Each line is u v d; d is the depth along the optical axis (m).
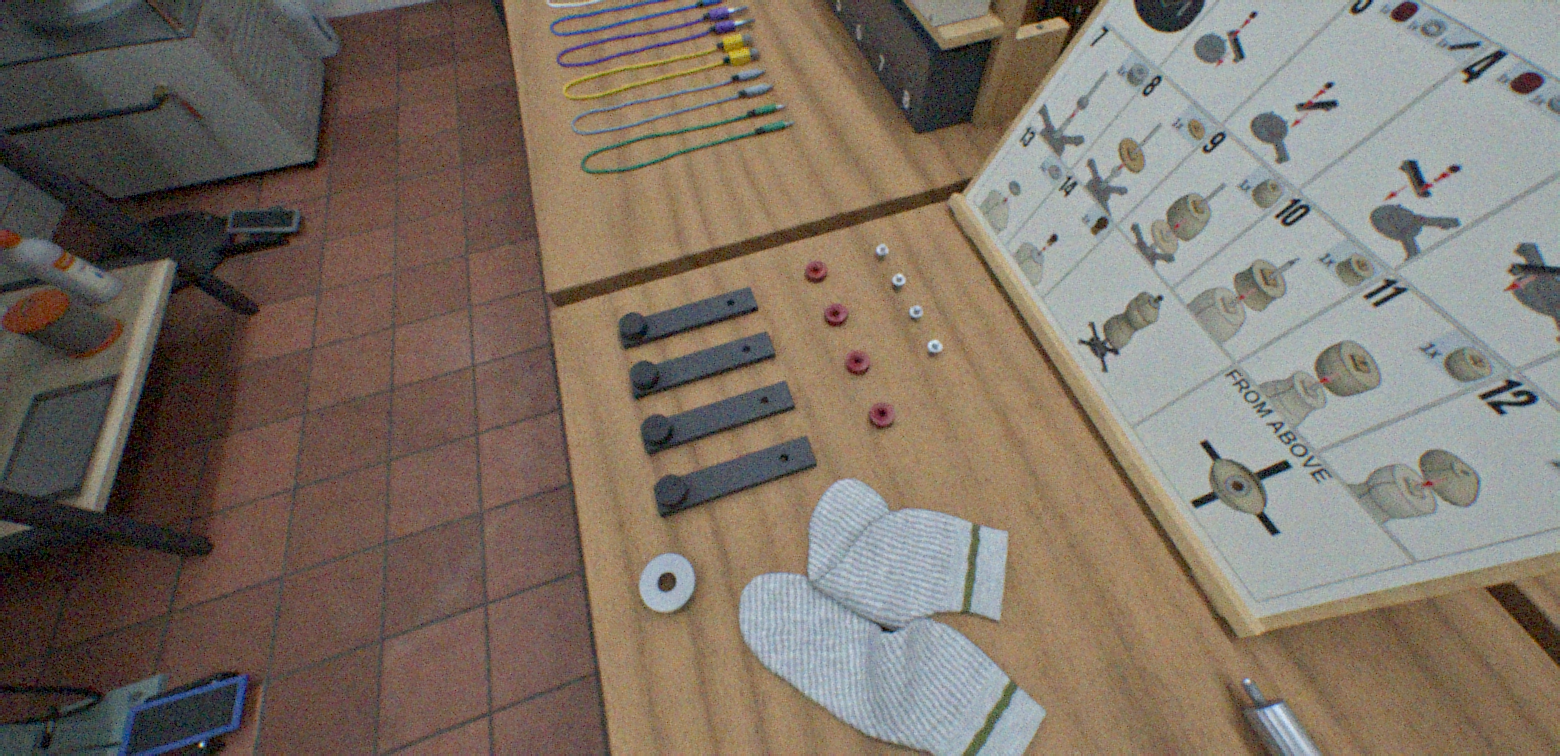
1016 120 0.527
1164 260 0.420
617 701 0.387
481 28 2.353
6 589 1.290
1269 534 0.376
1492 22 0.288
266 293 1.683
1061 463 0.460
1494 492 0.296
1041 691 0.382
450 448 1.414
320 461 1.410
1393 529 0.327
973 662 0.387
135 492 1.389
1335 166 0.337
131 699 1.144
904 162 0.642
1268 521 0.376
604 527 0.447
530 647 1.183
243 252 1.754
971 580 0.413
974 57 0.598
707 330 0.537
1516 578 0.293
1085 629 0.400
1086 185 0.470
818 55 0.749
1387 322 0.323
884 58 0.684
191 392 1.522
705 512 0.450
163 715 1.096
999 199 0.549
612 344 0.532
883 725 0.368
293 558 1.295
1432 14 0.304
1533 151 0.280
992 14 0.571
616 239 0.598
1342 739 0.366
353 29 2.368
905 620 0.396
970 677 0.383
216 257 1.733
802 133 0.672
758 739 0.374
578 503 0.458
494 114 2.070
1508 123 0.285
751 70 0.720
